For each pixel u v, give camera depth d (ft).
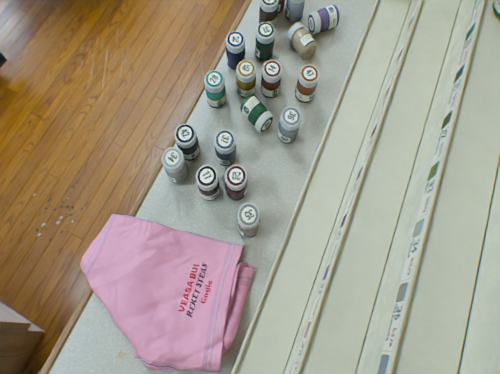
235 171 1.637
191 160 1.844
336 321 1.264
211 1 5.730
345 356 1.227
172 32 5.509
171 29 5.528
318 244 1.595
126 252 1.655
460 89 1.288
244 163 1.844
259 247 1.698
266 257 1.683
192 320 1.540
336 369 1.213
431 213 1.155
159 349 1.472
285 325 1.479
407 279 1.081
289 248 1.586
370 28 2.010
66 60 5.298
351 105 1.840
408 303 1.040
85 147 4.833
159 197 1.774
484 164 1.216
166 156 1.655
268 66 1.837
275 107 1.959
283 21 2.160
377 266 1.331
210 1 5.730
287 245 1.591
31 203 4.559
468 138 1.249
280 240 1.711
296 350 1.332
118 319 1.535
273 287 1.529
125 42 5.428
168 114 5.028
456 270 1.096
